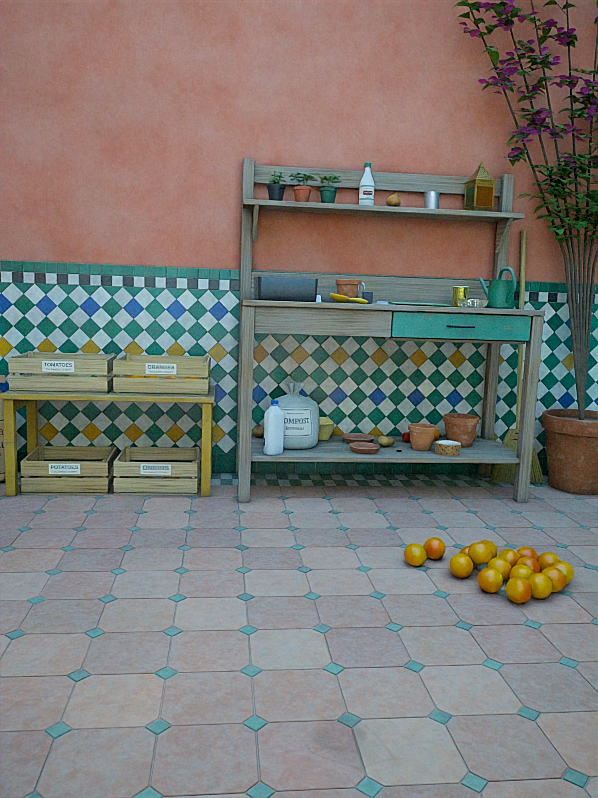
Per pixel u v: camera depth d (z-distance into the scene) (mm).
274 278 2845
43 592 1963
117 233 3134
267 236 3210
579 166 3145
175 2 3013
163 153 3104
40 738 1323
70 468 2891
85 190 3091
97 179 3090
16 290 3118
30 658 1608
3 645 1663
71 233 3113
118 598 1942
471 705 1483
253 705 1458
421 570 2224
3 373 3167
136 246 3152
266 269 3232
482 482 3354
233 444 3336
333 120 3163
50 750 1293
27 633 1726
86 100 3035
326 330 2824
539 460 3524
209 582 2070
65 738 1325
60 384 2838
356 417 3383
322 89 3136
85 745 1307
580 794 1223
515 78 3224
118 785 1204
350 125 3174
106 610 1866
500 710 1468
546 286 3387
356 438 3291
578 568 2288
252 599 1965
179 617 1839
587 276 3273
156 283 3181
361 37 3121
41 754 1277
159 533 2480
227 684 1530
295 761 1283
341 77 3138
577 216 3203
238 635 1753
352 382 3354
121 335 3199
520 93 3095
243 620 1835
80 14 2979
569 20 3210
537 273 3379
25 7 2952
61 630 1747
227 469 3352
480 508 2923
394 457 2948
